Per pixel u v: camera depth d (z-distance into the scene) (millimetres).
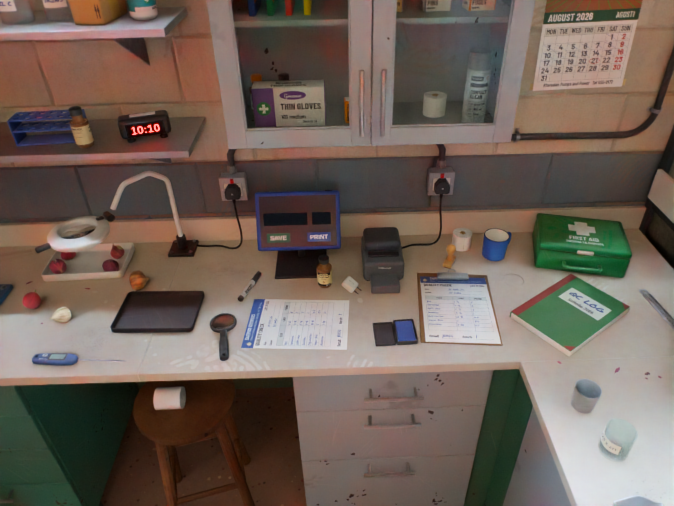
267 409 2418
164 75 1597
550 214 1859
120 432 2166
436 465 1759
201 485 2120
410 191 1861
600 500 1119
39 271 1788
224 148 1742
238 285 1717
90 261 1826
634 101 1696
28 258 1849
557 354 1458
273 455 2227
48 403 1638
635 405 1316
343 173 1811
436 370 1447
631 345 1482
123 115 1505
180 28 1521
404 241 1910
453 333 1521
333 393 1528
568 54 1597
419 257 1830
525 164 1814
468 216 1903
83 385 1866
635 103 1700
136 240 1914
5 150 1483
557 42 1575
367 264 1681
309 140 1412
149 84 1612
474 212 1895
